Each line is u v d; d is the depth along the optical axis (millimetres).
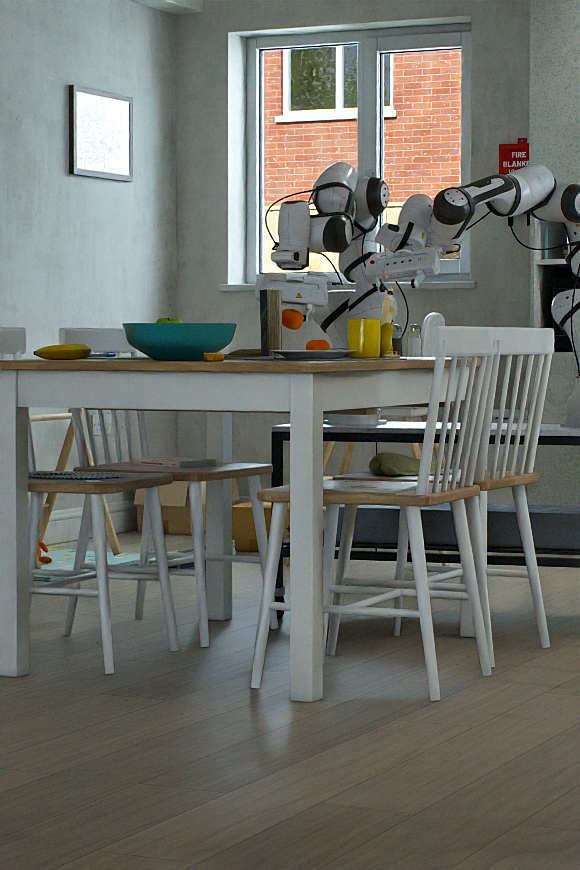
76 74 8100
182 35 8818
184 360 4750
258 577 6871
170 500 8343
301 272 8845
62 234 8032
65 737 4122
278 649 5287
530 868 3109
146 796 3593
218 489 5797
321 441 4532
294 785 3683
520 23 8165
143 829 3352
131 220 8516
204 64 8779
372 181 5839
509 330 4990
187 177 8838
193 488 5336
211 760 3900
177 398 4639
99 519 4908
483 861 3150
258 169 8902
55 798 3577
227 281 8776
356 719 4319
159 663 5058
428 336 7178
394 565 7237
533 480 5252
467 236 8458
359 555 5767
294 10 8586
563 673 4913
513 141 8200
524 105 8173
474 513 5014
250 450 8766
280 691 4660
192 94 8810
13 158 7707
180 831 3339
